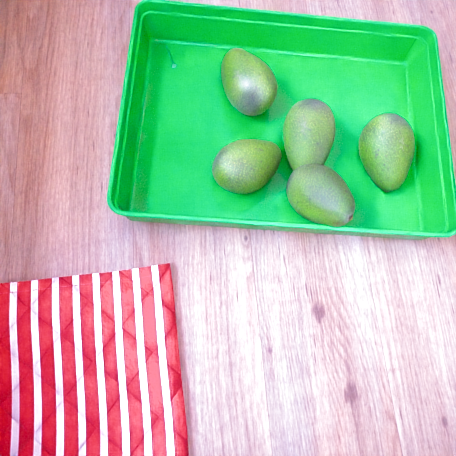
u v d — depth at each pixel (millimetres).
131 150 500
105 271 475
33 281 455
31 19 572
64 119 530
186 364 451
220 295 477
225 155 458
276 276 488
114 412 422
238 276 485
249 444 432
